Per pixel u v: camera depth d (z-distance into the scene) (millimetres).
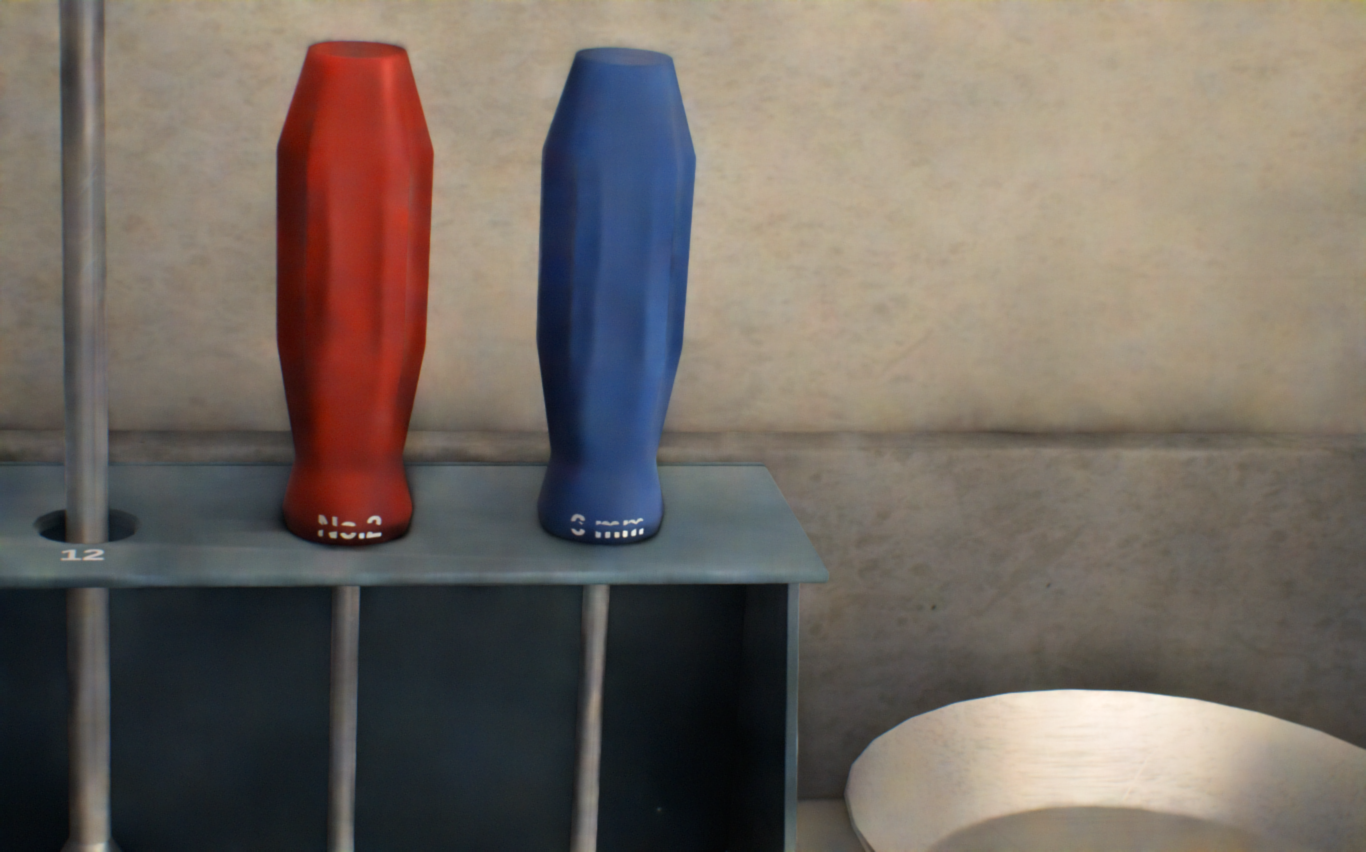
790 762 621
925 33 695
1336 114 719
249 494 616
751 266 707
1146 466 720
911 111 701
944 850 679
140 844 661
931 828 684
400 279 571
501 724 666
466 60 679
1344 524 734
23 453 671
